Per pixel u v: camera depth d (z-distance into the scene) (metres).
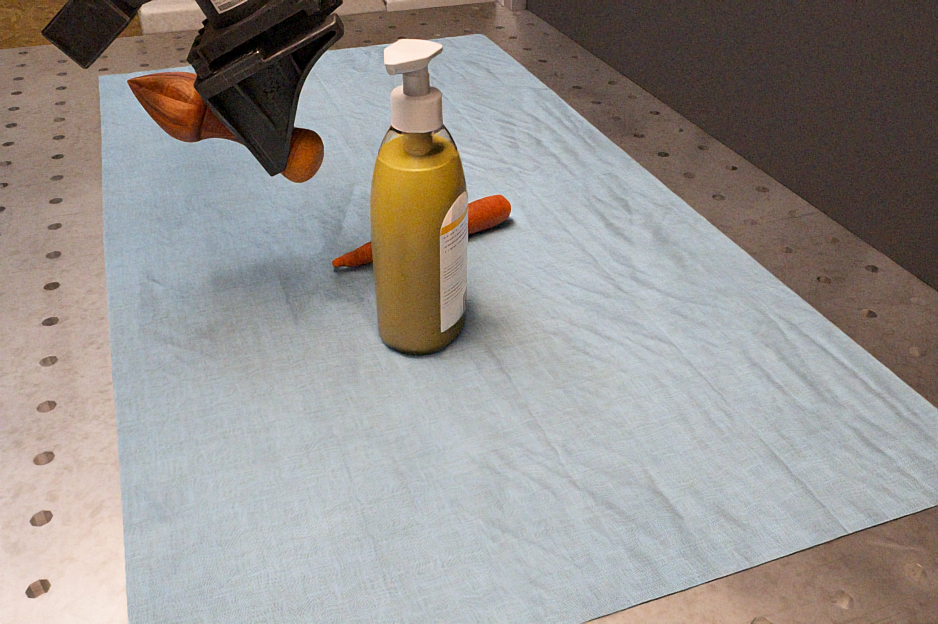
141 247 0.733
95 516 0.492
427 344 0.604
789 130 0.818
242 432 0.549
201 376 0.594
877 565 0.469
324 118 0.965
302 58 0.546
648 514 0.496
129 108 0.984
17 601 0.445
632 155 0.896
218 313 0.655
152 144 0.903
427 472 0.522
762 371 0.605
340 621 0.436
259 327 0.641
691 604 0.448
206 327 0.640
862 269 0.718
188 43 1.176
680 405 0.574
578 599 0.448
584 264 0.718
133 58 1.124
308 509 0.497
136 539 0.478
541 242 0.747
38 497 0.503
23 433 0.547
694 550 0.475
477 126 0.952
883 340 0.637
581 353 0.619
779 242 0.753
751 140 0.875
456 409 0.569
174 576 0.458
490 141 0.919
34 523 0.494
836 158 0.768
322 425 0.554
